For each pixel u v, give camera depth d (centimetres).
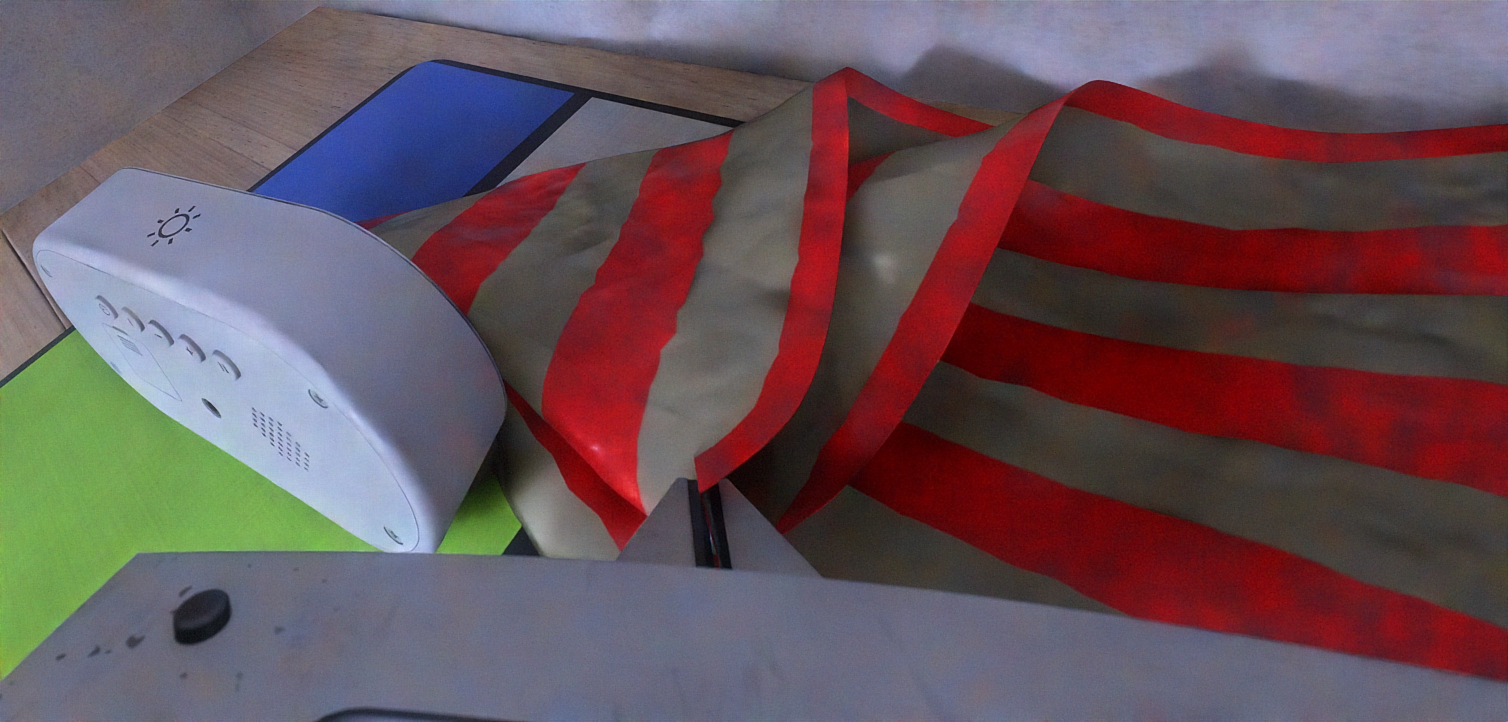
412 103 37.4
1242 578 12.2
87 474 24.7
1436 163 17.3
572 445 16.8
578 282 19.7
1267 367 15.1
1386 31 20.2
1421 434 13.1
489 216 22.4
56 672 8.4
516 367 17.4
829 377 16.8
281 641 8.0
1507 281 14.6
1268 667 6.5
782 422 15.0
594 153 28.9
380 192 31.8
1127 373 16.1
